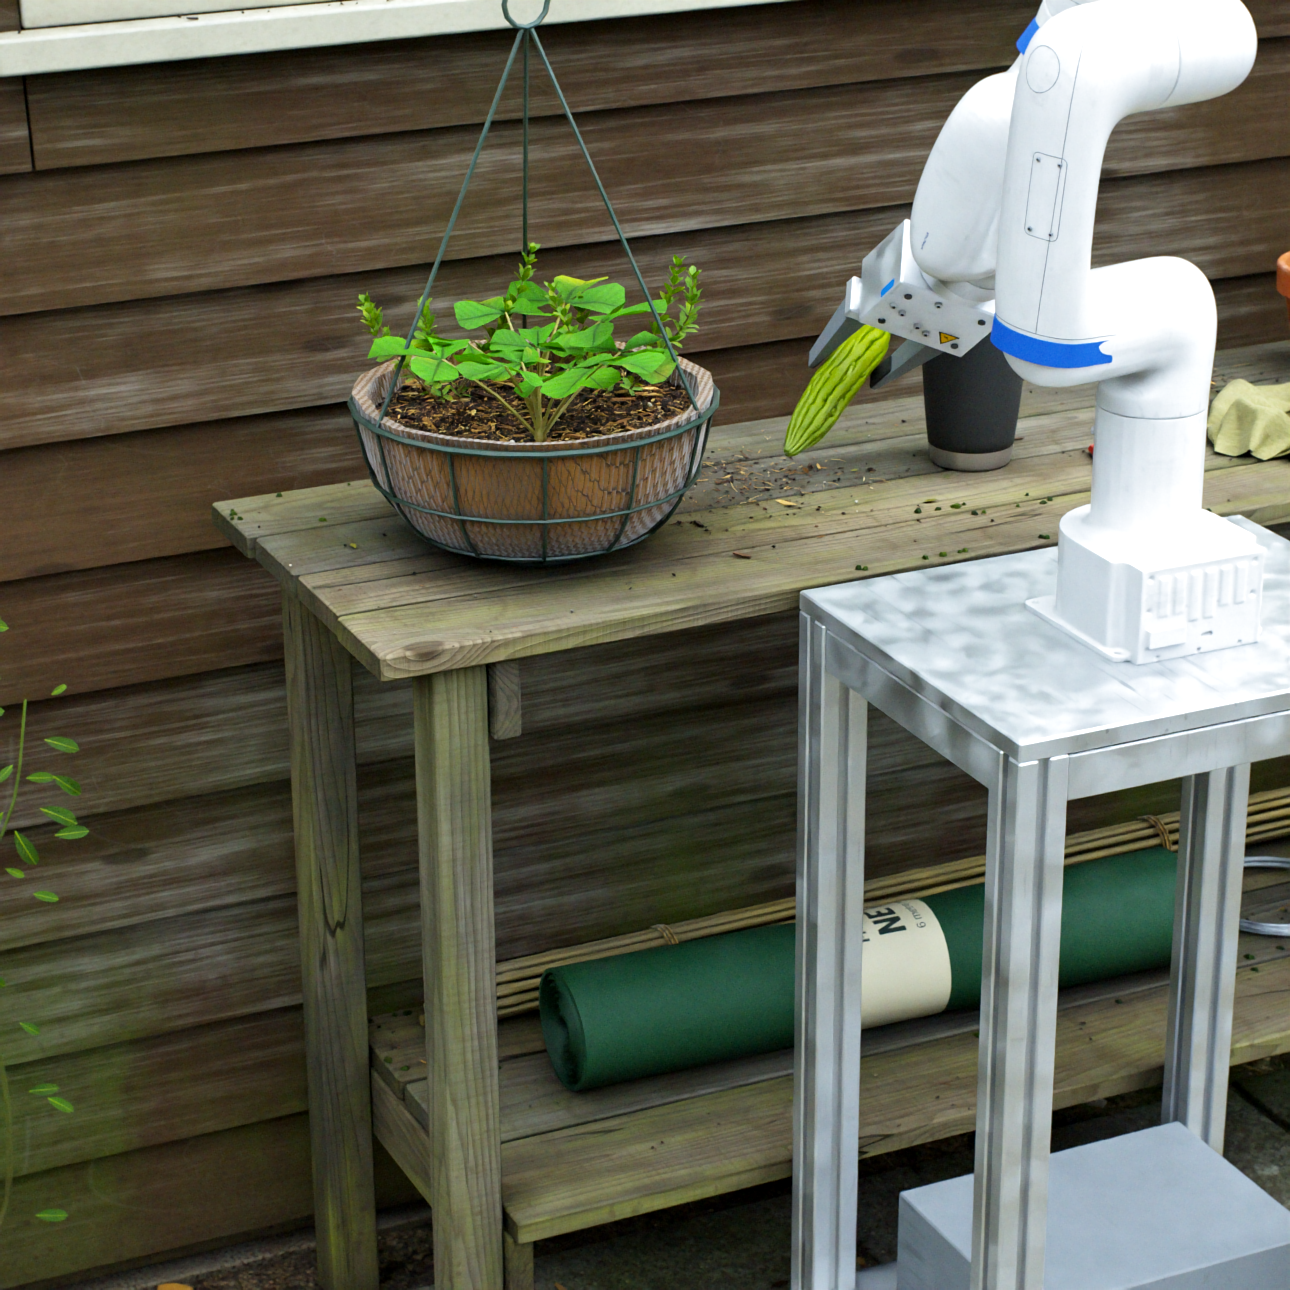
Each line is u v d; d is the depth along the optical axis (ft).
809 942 8.618
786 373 9.762
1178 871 9.124
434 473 8.129
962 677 7.741
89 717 9.204
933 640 7.957
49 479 8.899
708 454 9.265
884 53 9.493
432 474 8.135
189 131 8.692
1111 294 7.556
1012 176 7.400
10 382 8.744
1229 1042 9.274
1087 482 9.027
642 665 9.899
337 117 8.853
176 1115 9.761
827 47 9.412
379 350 8.160
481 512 8.145
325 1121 9.549
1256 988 9.849
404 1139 9.379
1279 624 8.043
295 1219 10.147
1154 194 10.095
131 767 9.294
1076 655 7.864
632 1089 9.308
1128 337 7.565
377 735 9.589
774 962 9.333
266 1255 10.034
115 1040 9.573
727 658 10.016
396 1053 9.509
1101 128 7.246
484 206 9.140
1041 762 7.457
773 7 9.310
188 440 9.036
